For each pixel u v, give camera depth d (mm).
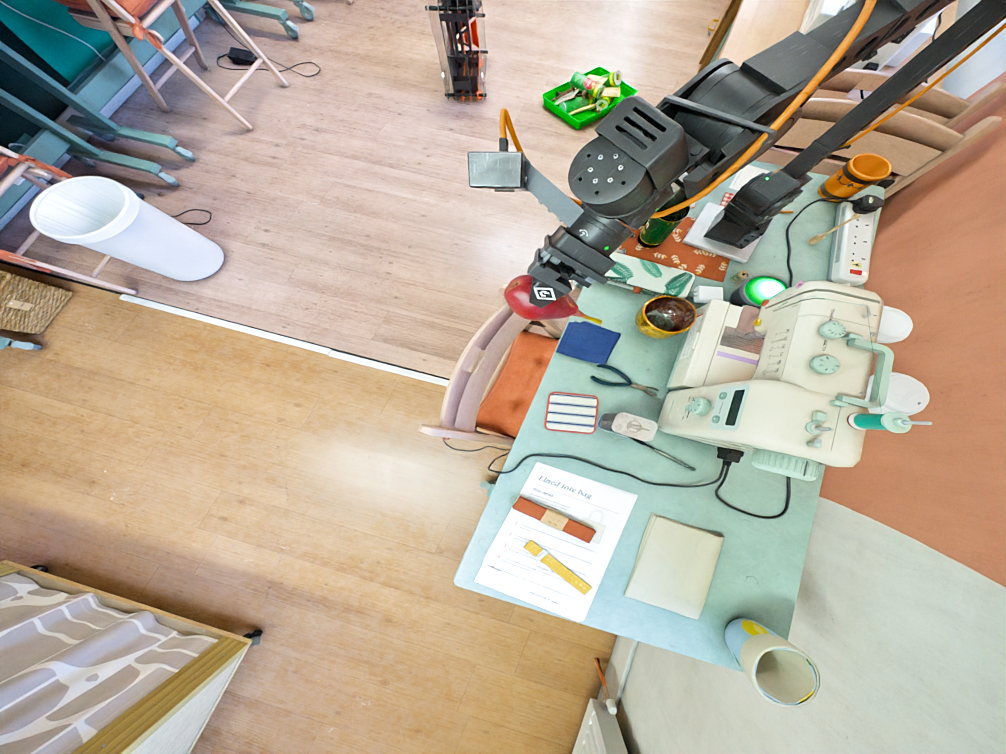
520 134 1760
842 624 589
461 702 1156
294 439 1373
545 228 1621
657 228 687
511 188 284
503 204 1654
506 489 639
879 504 615
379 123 1776
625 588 598
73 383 1428
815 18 820
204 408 1403
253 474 1339
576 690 1165
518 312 362
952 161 771
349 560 1264
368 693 1162
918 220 789
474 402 760
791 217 789
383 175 1695
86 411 1399
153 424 1387
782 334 460
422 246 1595
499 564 606
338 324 1497
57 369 1443
